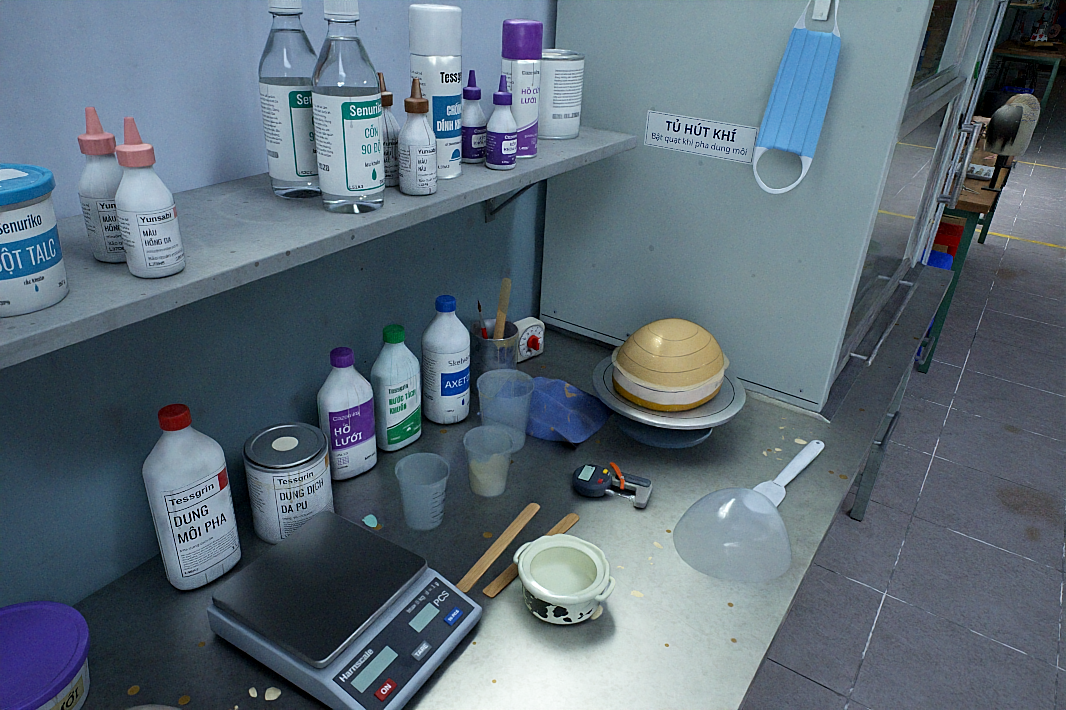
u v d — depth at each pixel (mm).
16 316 569
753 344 1366
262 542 1007
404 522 1056
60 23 718
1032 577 2242
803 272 1267
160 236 628
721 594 964
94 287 622
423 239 1260
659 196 1363
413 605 869
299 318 1082
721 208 1306
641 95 1312
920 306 1837
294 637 798
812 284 1266
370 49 1044
